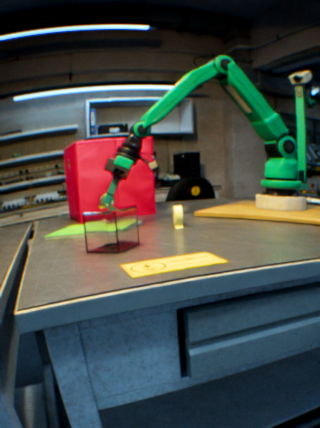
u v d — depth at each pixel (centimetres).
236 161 385.9
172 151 374.0
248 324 55.3
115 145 99.0
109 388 50.9
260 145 389.4
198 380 57.5
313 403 120.3
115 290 42.5
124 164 80.8
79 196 100.1
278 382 134.2
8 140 273.7
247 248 60.7
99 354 48.1
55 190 327.6
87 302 41.0
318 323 62.5
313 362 146.3
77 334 45.0
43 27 169.8
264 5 241.4
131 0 223.8
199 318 50.9
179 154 348.1
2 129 276.6
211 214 100.1
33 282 47.6
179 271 48.4
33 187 319.4
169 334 51.8
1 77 242.3
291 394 126.4
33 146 300.7
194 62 318.5
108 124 326.8
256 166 399.0
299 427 112.4
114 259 56.9
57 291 43.0
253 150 388.6
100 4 221.6
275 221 91.9
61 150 296.9
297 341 61.8
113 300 42.4
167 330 51.4
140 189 109.0
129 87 277.1
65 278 48.3
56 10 204.7
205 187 254.2
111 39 272.1
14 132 270.1
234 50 302.3
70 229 88.9
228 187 411.3
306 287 59.0
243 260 53.0
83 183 98.8
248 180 402.4
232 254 56.7
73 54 264.4
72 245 71.8
